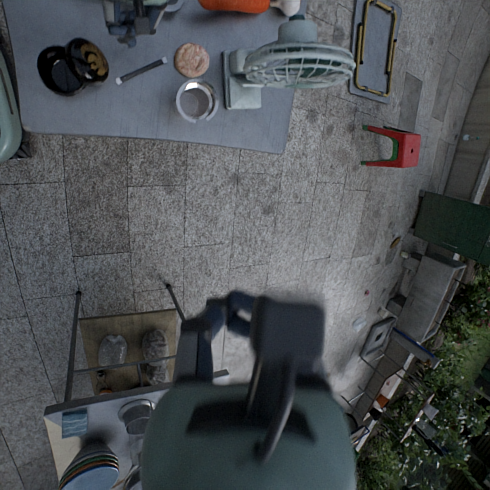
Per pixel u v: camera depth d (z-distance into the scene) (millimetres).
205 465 69
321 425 86
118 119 473
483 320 2136
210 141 577
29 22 355
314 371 119
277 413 53
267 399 76
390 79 1708
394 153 1640
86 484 677
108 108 456
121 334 1175
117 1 262
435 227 2335
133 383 1307
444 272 2305
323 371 120
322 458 76
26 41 361
